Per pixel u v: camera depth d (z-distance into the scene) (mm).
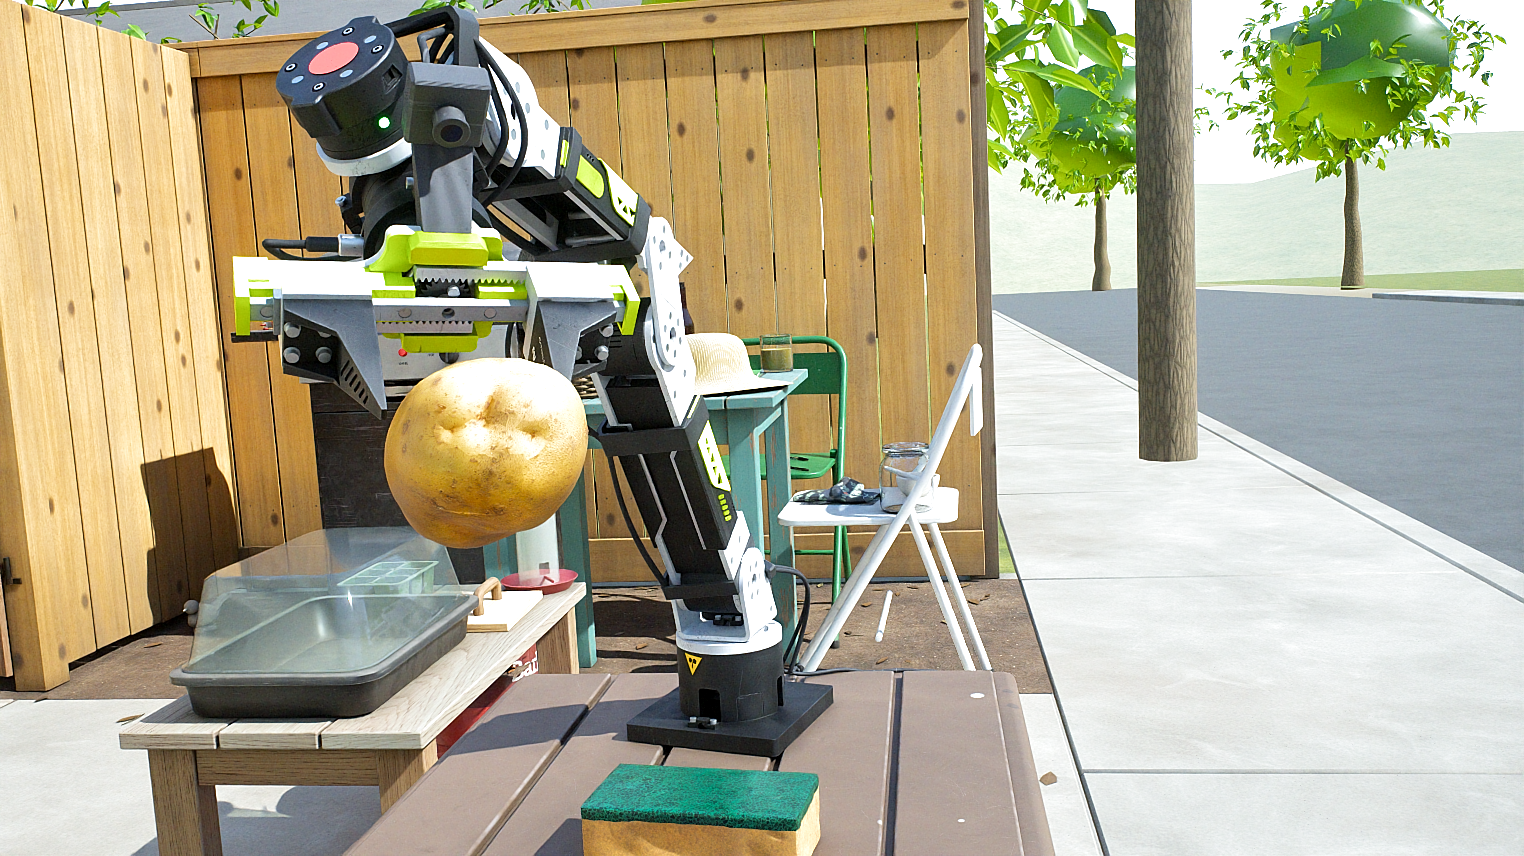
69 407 3330
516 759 1044
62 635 3235
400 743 1417
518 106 671
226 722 1477
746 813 805
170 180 3811
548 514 517
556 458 492
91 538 3398
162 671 3299
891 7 3644
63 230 3329
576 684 1236
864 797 933
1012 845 843
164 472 3732
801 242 3782
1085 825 2119
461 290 597
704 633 1076
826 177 3748
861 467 3845
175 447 3790
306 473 4080
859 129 3718
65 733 2850
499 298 601
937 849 842
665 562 1039
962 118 3677
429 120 573
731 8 3702
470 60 643
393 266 588
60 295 3308
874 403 3815
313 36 3871
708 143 3780
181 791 1494
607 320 592
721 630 1083
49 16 3303
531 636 1808
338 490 3429
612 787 857
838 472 3412
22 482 3112
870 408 3818
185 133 3898
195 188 3941
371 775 1464
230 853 2178
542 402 488
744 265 3813
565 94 3817
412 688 1571
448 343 613
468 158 591
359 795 2405
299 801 2391
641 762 1024
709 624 1104
